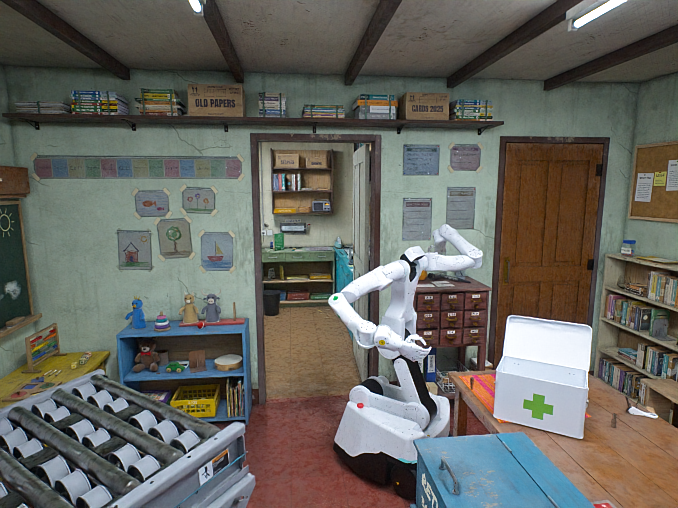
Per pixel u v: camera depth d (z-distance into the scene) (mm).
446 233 2741
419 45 2412
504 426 1680
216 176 3047
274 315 5674
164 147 2980
